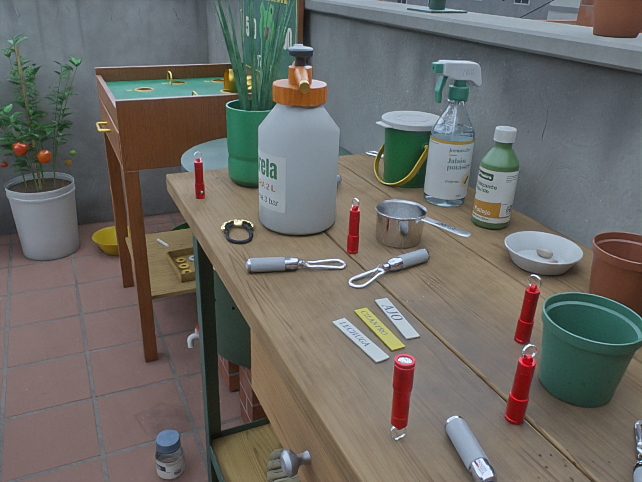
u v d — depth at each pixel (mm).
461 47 1169
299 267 832
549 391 597
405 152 1114
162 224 3091
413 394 591
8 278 2525
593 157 920
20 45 2622
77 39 2707
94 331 2184
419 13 1268
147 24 2803
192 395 1879
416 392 594
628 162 866
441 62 969
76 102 2813
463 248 905
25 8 2574
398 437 535
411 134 1095
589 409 578
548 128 996
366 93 1549
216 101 1753
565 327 627
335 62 1686
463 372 626
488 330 700
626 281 705
